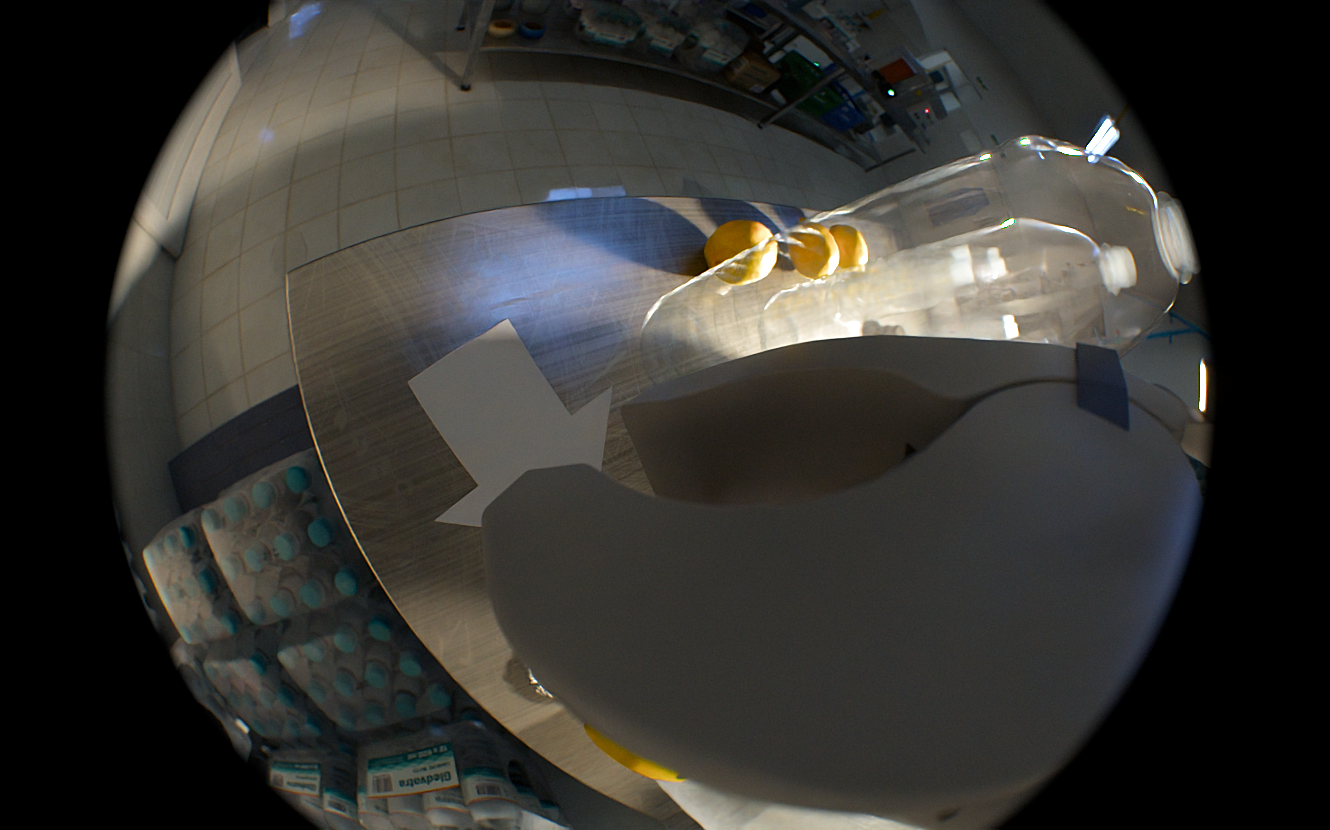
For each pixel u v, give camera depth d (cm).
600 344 21.4
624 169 117.4
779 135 188.9
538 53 97.2
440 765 16.3
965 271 109.4
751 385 6.4
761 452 7.1
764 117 183.0
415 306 15.4
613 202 22.6
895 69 127.7
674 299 24.7
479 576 16.0
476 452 16.8
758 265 23.4
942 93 310.2
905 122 180.1
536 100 97.7
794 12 78.1
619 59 95.8
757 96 144.4
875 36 217.6
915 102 145.7
